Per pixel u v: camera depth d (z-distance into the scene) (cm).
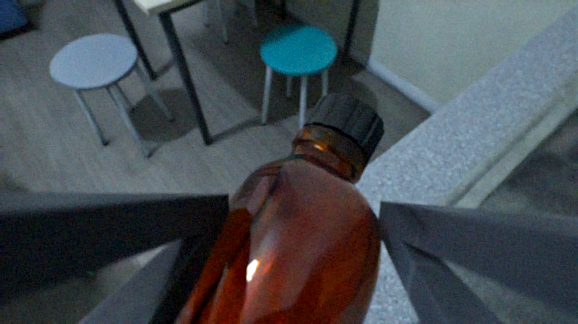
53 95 172.0
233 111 167.9
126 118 131.6
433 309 6.4
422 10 142.8
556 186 59.7
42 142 154.7
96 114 165.1
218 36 203.2
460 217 5.5
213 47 197.1
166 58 190.6
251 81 180.8
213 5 222.4
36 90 173.8
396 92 177.6
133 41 157.8
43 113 164.9
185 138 157.4
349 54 194.1
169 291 6.6
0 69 182.4
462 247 5.5
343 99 12.1
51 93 172.8
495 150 42.5
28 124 160.7
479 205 38.2
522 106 47.5
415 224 7.3
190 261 7.5
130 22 150.4
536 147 43.2
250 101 172.1
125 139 156.5
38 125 160.4
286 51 125.6
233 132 160.0
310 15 203.8
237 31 206.5
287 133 160.2
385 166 41.3
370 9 164.6
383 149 155.5
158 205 5.9
